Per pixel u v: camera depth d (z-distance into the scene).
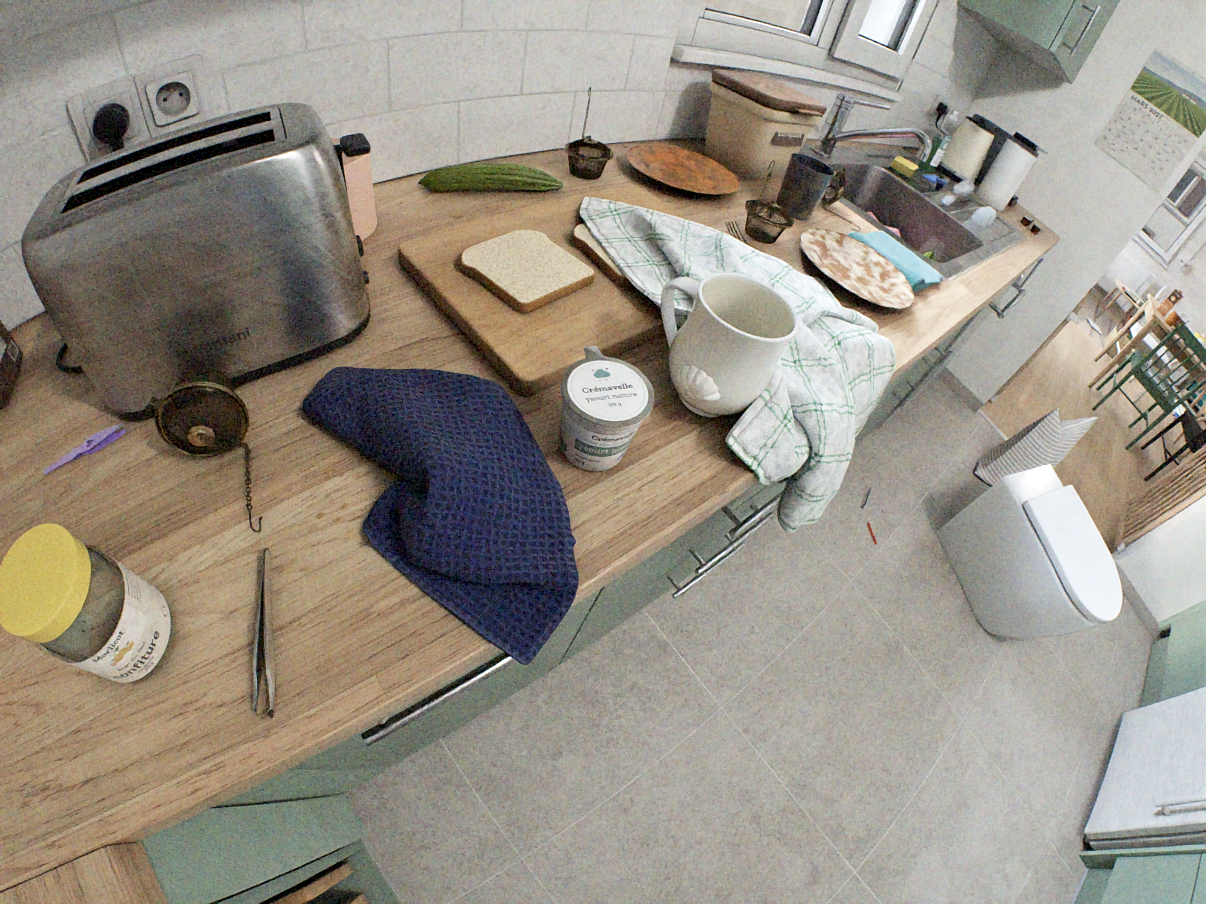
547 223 0.545
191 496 0.321
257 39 0.362
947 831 0.977
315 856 0.511
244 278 0.310
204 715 0.242
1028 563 1.137
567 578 0.316
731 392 0.380
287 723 0.253
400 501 0.320
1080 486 1.881
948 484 1.701
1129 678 1.287
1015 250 0.988
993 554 1.274
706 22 0.660
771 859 0.939
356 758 0.577
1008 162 1.077
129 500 0.308
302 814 0.566
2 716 0.194
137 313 0.275
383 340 0.435
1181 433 2.428
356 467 0.358
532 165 0.684
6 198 0.287
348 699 0.268
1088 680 1.273
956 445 1.840
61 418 0.333
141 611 0.229
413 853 0.868
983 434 1.925
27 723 0.199
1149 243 3.117
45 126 0.273
